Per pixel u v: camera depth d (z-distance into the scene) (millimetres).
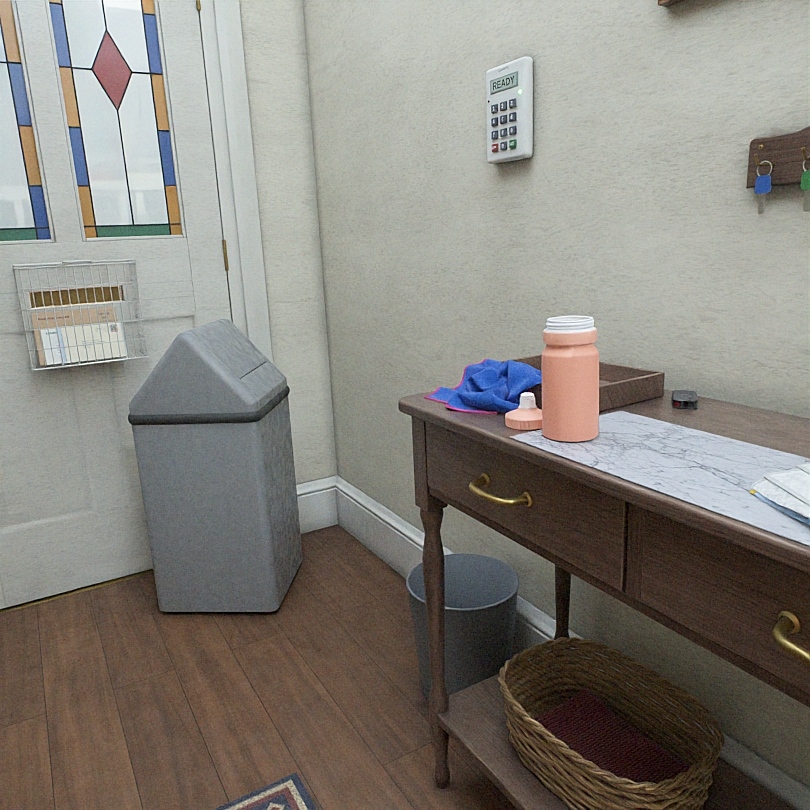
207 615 2001
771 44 936
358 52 1930
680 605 723
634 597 786
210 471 1881
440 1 1564
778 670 634
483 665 1493
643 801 956
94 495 2151
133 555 2249
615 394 1034
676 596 726
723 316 1066
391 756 1426
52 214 1947
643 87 1126
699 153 1057
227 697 1635
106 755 1465
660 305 1167
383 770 1389
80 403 2079
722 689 1184
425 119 1693
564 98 1282
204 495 1900
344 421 2444
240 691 1655
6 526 2048
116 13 1952
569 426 869
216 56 2090
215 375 1811
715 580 679
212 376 1812
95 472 2139
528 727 1103
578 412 864
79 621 2000
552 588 1553
